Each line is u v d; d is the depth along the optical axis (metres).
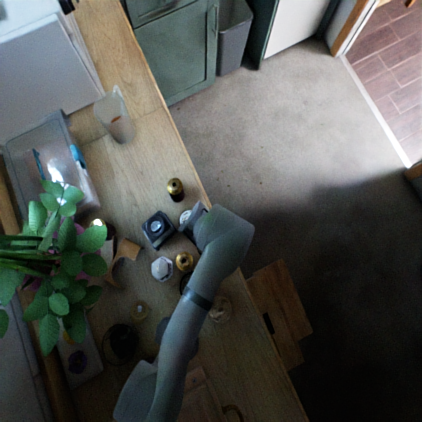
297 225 1.770
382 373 1.606
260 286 1.200
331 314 1.665
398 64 2.035
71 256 0.305
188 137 1.874
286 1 1.586
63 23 0.657
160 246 0.814
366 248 1.752
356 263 1.731
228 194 1.800
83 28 0.972
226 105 1.930
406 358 1.626
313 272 1.713
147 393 0.312
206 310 0.318
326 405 1.565
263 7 1.623
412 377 1.606
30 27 0.617
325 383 1.588
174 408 0.296
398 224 1.789
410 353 1.632
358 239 1.762
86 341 0.756
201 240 0.343
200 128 1.890
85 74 0.790
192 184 0.866
